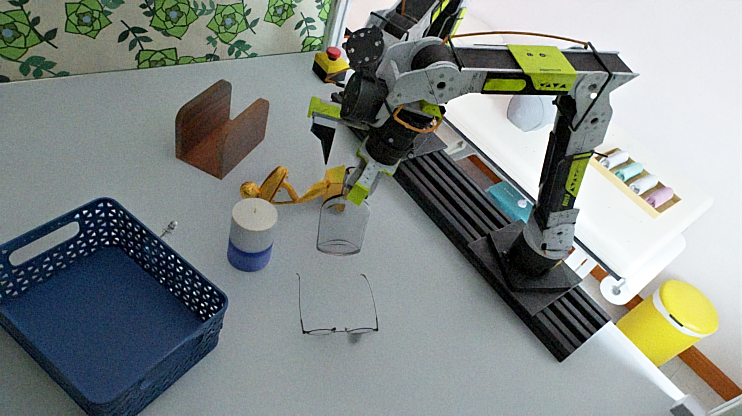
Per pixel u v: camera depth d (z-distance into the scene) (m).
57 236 0.791
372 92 0.602
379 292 0.902
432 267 0.983
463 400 0.804
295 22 1.309
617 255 1.494
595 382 0.907
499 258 0.973
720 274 1.983
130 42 1.079
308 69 1.347
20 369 0.646
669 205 1.739
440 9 0.836
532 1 2.229
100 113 1.004
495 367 0.865
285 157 1.077
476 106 1.824
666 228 1.638
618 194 1.695
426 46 0.604
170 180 0.938
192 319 0.756
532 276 0.960
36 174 0.859
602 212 1.592
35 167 0.869
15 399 0.622
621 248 1.495
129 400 0.598
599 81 0.631
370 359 0.805
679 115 1.919
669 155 1.991
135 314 0.735
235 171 1.004
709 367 2.119
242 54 1.280
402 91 0.590
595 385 0.902
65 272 0.747
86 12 0.982
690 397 0.902
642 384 0.936
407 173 1.099
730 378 2.079
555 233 0.880
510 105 1.791
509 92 0.621
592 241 1.540
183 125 0.925
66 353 0.670
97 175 0.896
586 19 2.074
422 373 0.815
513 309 0.963
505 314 0.955
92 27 1.009
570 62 0.641
